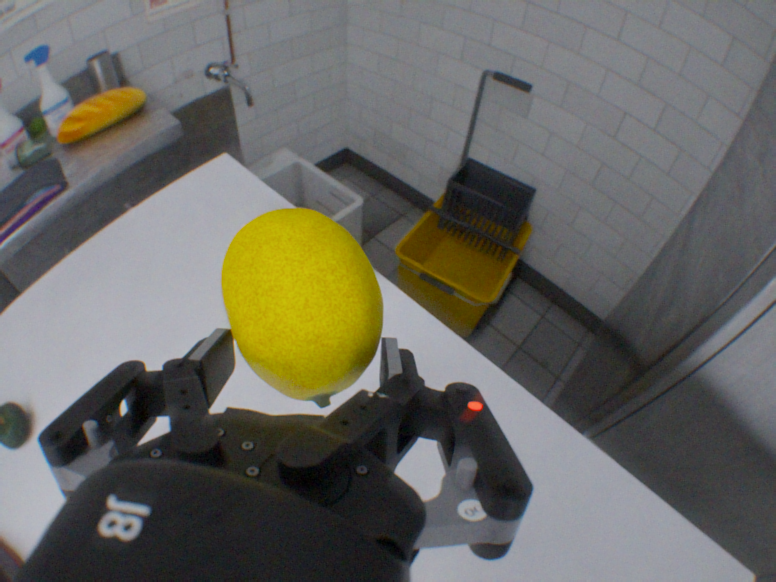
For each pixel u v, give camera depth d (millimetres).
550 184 1299
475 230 1317
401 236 1787
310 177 1609
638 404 516
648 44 746
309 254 150
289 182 1654
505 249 1302
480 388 488
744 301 314
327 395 162
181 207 645
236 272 152
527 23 965
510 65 1110
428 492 408
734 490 417
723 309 366
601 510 392
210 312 525
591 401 757
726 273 413
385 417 107
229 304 154
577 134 1102
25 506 306
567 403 993
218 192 672
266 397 461
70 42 674
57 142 691
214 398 148
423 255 1524
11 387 404
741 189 496
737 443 385
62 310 499
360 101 1716
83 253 570
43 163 601
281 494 51
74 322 489
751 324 307
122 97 689
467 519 82
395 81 1496
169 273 559
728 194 574
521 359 1460
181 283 550
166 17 869
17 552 258
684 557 336
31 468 343
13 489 314
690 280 580
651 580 324
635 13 712
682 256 740
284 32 1258
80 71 752
